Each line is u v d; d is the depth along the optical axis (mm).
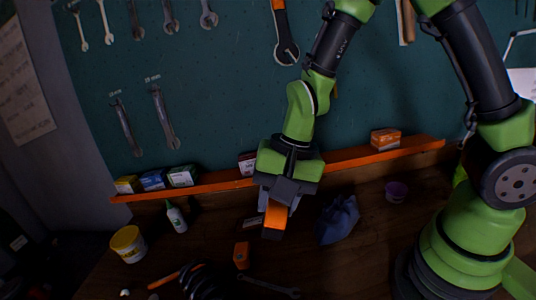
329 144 546
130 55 431
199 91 481
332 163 461
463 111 494
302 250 416
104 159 562
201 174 575
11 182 634
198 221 583
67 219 740
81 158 587
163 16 395
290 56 448
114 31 399
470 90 126
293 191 167
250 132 530
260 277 369
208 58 447
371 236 399
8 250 395
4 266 503
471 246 146
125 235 450
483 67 105
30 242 482
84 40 398
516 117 95
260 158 244
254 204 620
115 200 514
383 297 263
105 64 434
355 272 329
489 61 100
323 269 356
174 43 426
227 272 392
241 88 481
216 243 484
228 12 400
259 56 448
